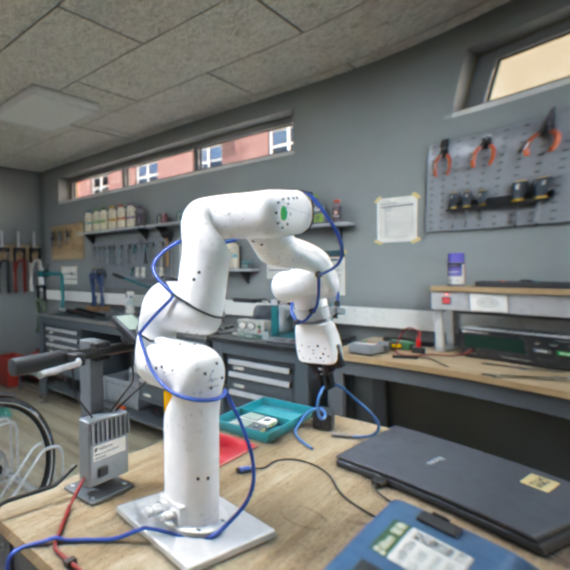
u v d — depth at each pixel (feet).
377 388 8.612
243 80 9.459
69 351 2.708
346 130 9.137
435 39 8.201
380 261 8.712
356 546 1.836
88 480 2.786
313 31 7.497
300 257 3.033
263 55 8.309
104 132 12.996
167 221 12.974
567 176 7.243
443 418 8.123
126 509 2.631
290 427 3.906
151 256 13.418
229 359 8.937
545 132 7.364
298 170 9.952
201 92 10.114
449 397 8.044
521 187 7.340
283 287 3.357
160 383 2.469
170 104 10.848
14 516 2.650
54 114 10.788
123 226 13.914
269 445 3.616
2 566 2.684
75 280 16.524
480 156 7.688
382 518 2.035
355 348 7.093
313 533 2.436
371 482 2.953
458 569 1.834
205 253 2.445
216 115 11.601
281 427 3.774
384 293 8.672
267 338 8.464
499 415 7.720
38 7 6.666
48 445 7.703
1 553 2.690
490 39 7.837
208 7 6.724
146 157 14.285
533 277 7.411
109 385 12.618
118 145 14.410
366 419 8.978
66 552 2.300
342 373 7.143
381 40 8.006
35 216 18.039
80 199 16.182
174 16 6.965
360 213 8.972
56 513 2.676
